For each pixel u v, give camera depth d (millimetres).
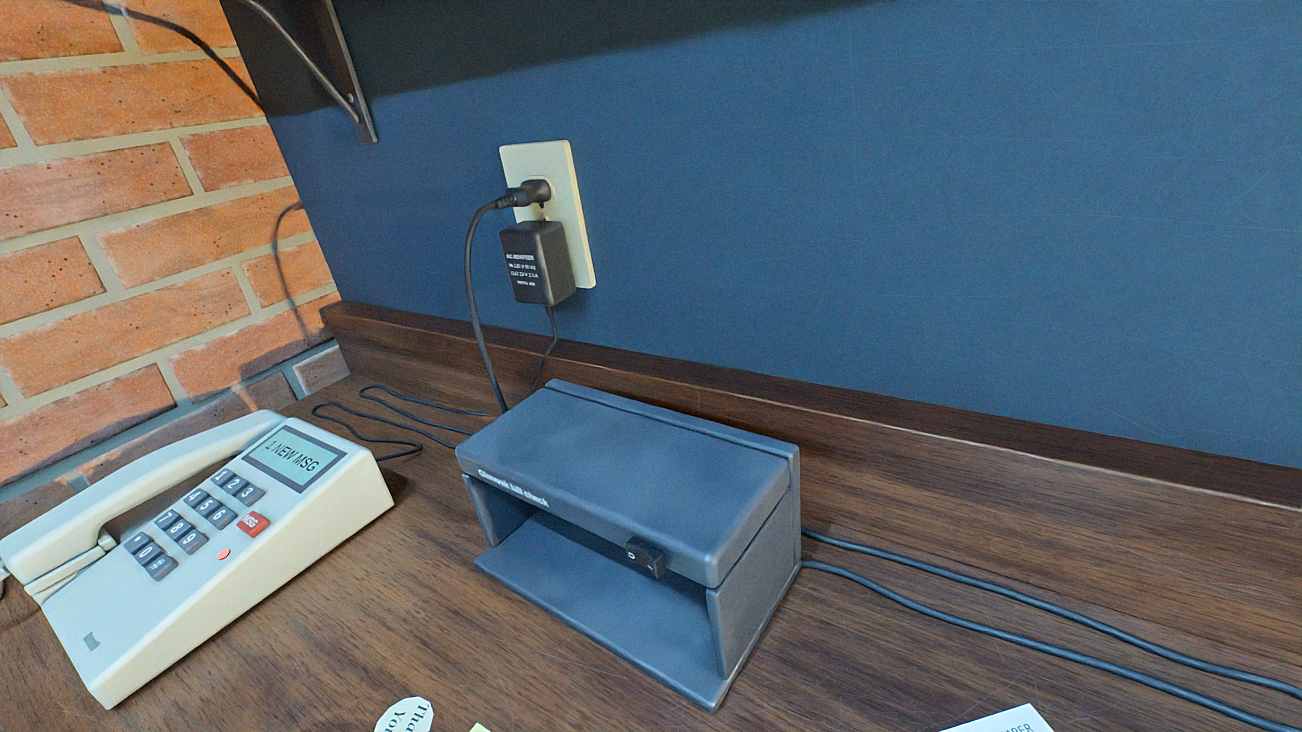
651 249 417
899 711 278
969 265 303
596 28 362
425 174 525
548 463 330
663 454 321
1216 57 220
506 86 424
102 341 556
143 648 347
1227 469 266
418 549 429
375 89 510
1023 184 273
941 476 329
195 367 621
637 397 446
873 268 332
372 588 400
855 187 317
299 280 693
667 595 343
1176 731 254
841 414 350
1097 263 271
